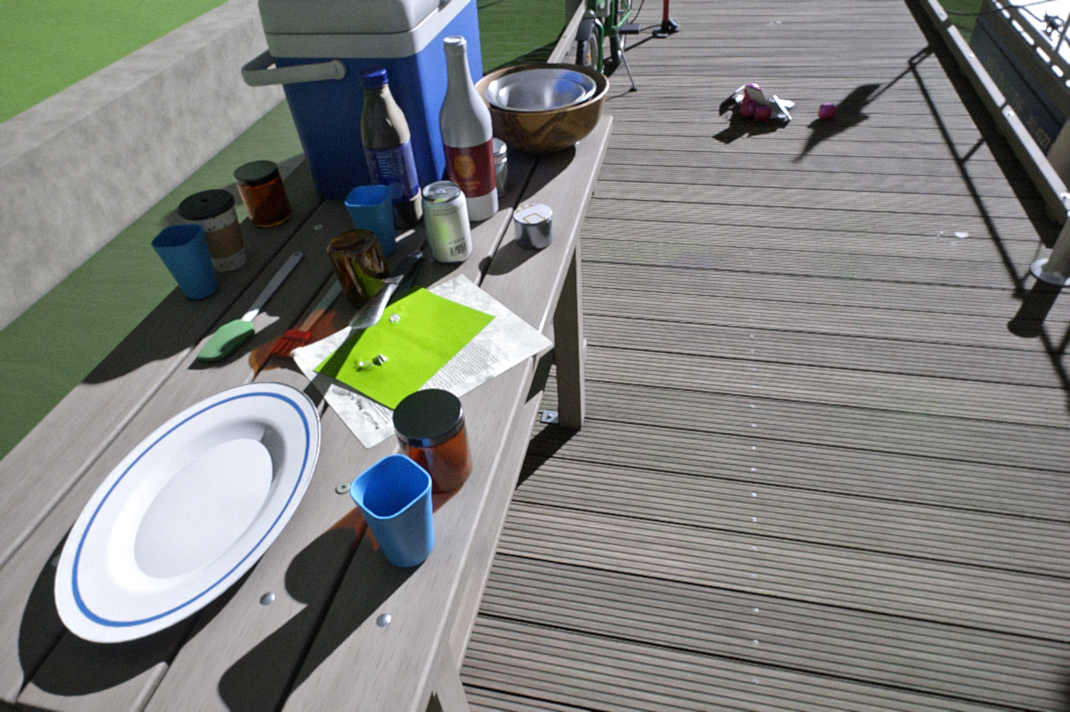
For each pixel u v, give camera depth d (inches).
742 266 91.00
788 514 62.17
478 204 45.84
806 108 126.38
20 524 30.18
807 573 57.76
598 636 54.94
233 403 33.68
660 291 88.17
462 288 41.04
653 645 54.43
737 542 60.40
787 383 74.43
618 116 129.36
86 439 33.82
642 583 58.10
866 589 56.35
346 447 32.24
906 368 74.90
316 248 45.62
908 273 87.45
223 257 43.45
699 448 68.55
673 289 88.28
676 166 113.18
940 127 117.07
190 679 24.49
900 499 62.54
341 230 47.14
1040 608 54.19
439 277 42.12
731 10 172.61
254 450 32.18
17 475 32.35
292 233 47.54
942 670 51.22
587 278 91.35
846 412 70.77
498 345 36.93
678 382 75.67
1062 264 83.26
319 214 49.01
